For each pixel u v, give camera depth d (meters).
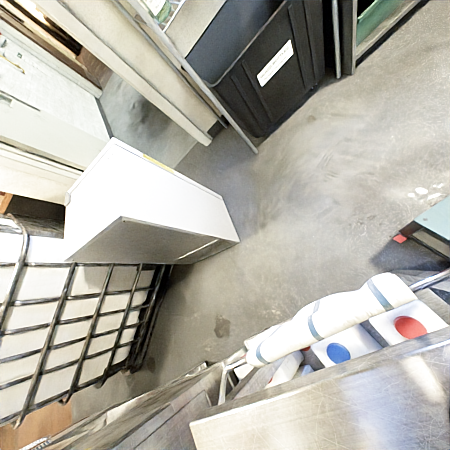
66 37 6.203
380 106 0.988
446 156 0.807
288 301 1.044
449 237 0.556
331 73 1.180
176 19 0.994
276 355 0.286
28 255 0.907
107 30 0.925
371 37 0.994
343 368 0.197
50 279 0.988
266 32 0.798
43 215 1.738
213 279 1.361
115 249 0.852
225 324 1.231
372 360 0.183
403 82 0.953
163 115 2.284
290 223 1.128
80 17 0.861
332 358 0.496
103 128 3.023
